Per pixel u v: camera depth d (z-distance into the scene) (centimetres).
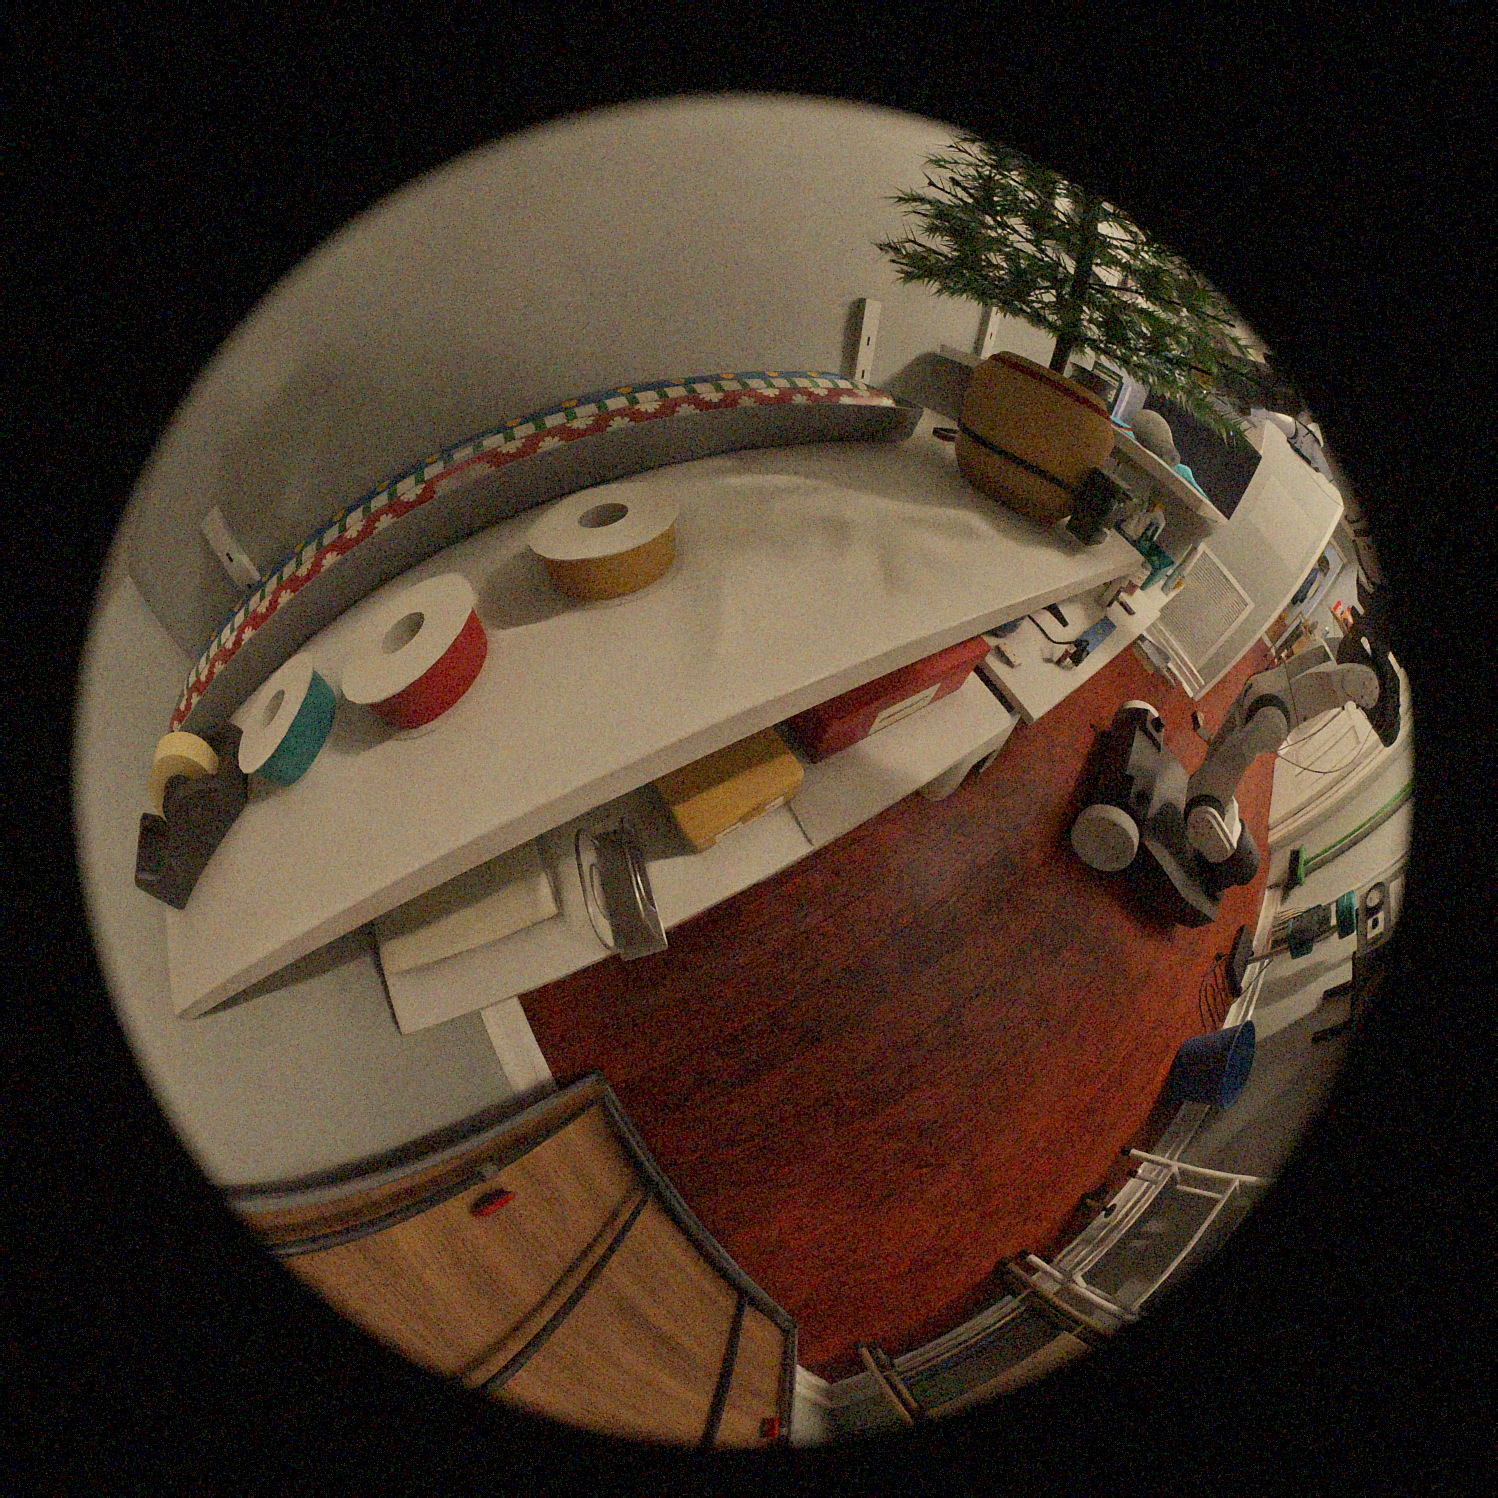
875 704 44.5
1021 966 74.7
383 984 38.3
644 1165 49.5
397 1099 27.5
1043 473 19.3
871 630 16.3
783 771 44.6
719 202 11.1
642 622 16.1
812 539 19.3
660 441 21.5
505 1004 67.0
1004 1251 36.4
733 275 20.3
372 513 16.6
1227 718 51.5
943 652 48.5
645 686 14.6
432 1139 27.9
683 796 43.0
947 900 82.6
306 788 12.2
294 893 10.0
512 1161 28.6
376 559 16.8
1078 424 14.6
